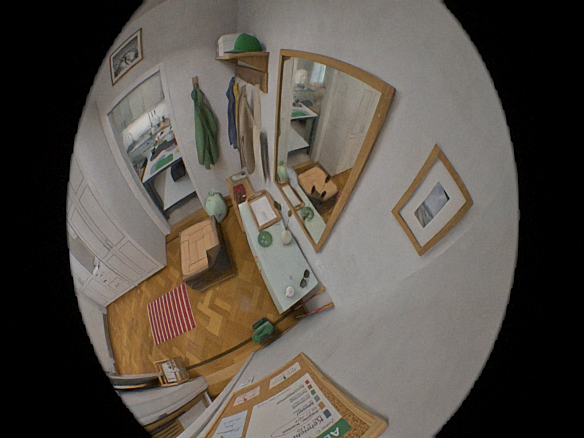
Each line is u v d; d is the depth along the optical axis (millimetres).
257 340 1111
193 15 374
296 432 98
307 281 971
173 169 2001
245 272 1797
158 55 413
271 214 1203
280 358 633
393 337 194
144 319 975
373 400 96
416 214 268
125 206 769
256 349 1320
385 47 176
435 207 211
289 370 391
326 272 861
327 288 920
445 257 191
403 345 149
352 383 168
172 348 983
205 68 891
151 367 622
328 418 106
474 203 108
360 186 444
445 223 190
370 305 451
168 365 749
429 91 141
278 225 1172
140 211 1116
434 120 161
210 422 141
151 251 1212
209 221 1589
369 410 83
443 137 155
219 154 1719
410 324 176
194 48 657
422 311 167
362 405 101
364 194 439
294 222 1059
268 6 369
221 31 696
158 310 1164
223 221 2130
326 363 315
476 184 95
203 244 1427
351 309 600
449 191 167
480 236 77
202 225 1545
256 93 770
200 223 1550
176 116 1001
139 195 1068
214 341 1251
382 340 220
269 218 1181
